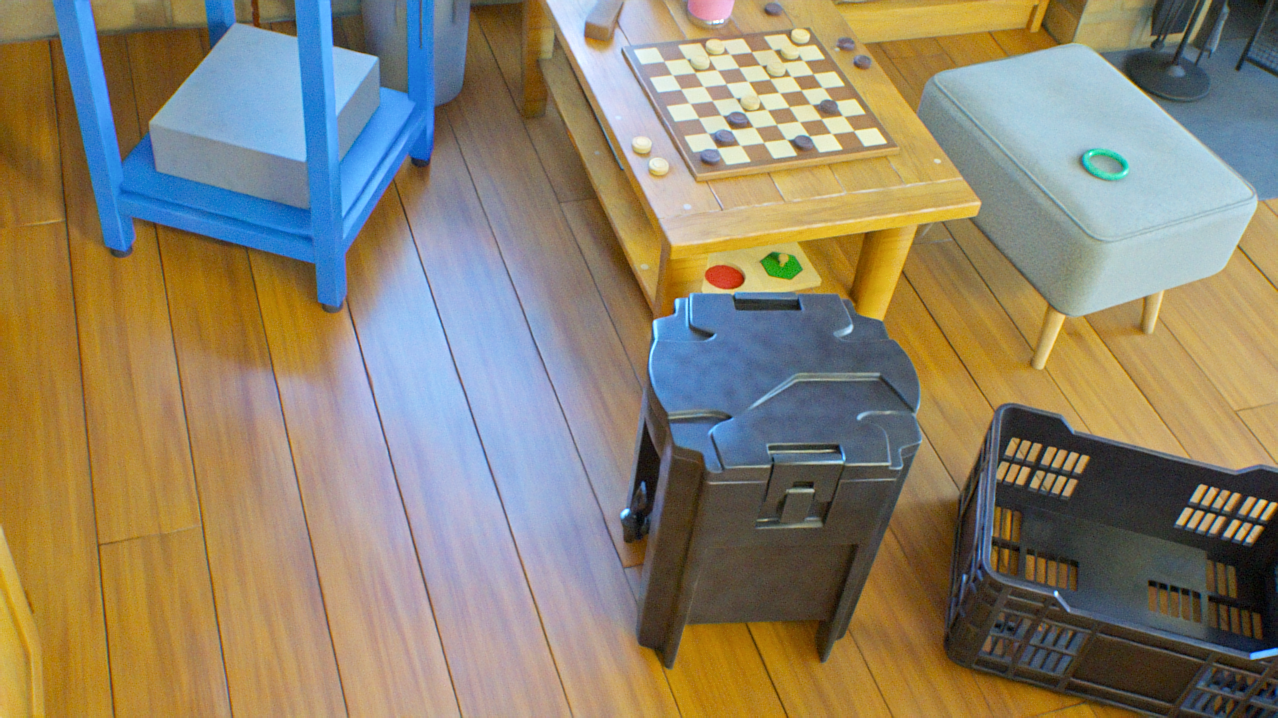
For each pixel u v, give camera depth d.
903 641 2.058
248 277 2.428
